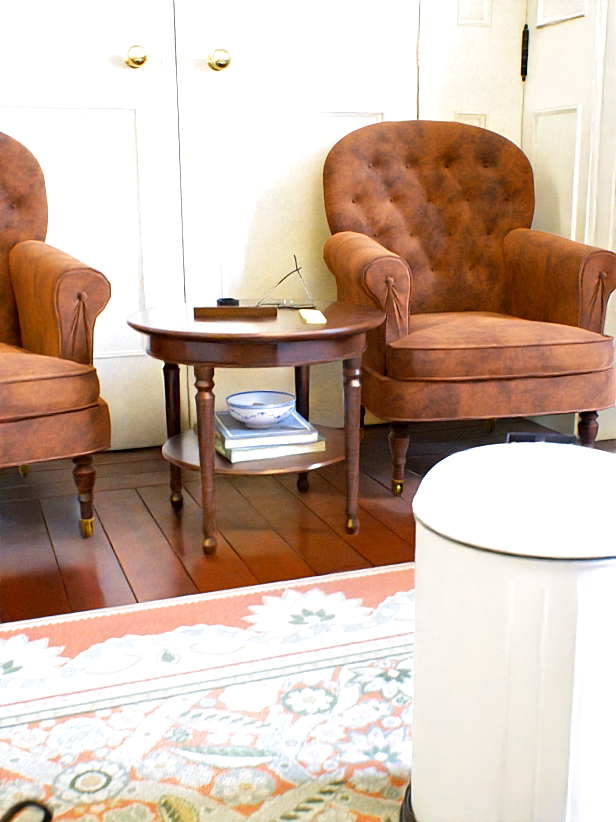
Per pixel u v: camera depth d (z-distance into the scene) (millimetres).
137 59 2525
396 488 2365
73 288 2015
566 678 957
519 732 979
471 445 2839
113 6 2538
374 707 1429
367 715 1408
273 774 1270
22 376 1922
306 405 2374
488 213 2763
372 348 2383
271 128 2763
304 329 1901
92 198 2636
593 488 968
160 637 1653
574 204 2795
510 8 2919
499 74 2953
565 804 989
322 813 1191
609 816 1006
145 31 2579
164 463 2684
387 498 2377
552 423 3005
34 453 1954
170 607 1768
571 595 937
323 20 2735
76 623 1707
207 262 2771
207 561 1994
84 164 2611
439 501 1005
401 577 1893
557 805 990
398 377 2254
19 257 2277
